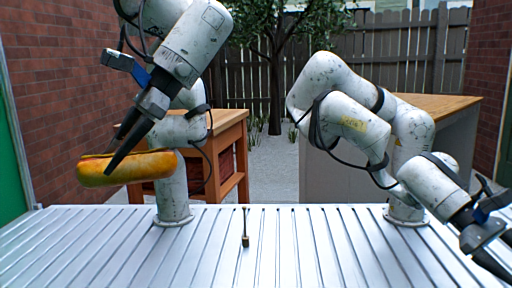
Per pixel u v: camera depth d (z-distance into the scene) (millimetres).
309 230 962
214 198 1870
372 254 860
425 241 887
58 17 2573
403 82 6180
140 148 1944
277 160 4198
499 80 3176
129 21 811
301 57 6227
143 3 536
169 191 996
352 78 893
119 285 764
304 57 6223
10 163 1097
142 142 1930
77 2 2814
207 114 2164
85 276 801
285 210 1088
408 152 916
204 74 6464
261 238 955
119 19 863
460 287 715
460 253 827
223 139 1965
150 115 489
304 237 928
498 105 3196
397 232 935
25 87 2232
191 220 1041
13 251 926
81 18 2866
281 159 4230
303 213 1063
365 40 6062
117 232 996
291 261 825
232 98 6526
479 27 3487
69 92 2690
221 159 2094
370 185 1753
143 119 484
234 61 6353
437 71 5948
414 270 772
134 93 3860
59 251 910
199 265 845
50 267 841
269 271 791
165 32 594
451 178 703
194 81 545
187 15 525
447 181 684
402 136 909
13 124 1090
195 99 941
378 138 765
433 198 680
